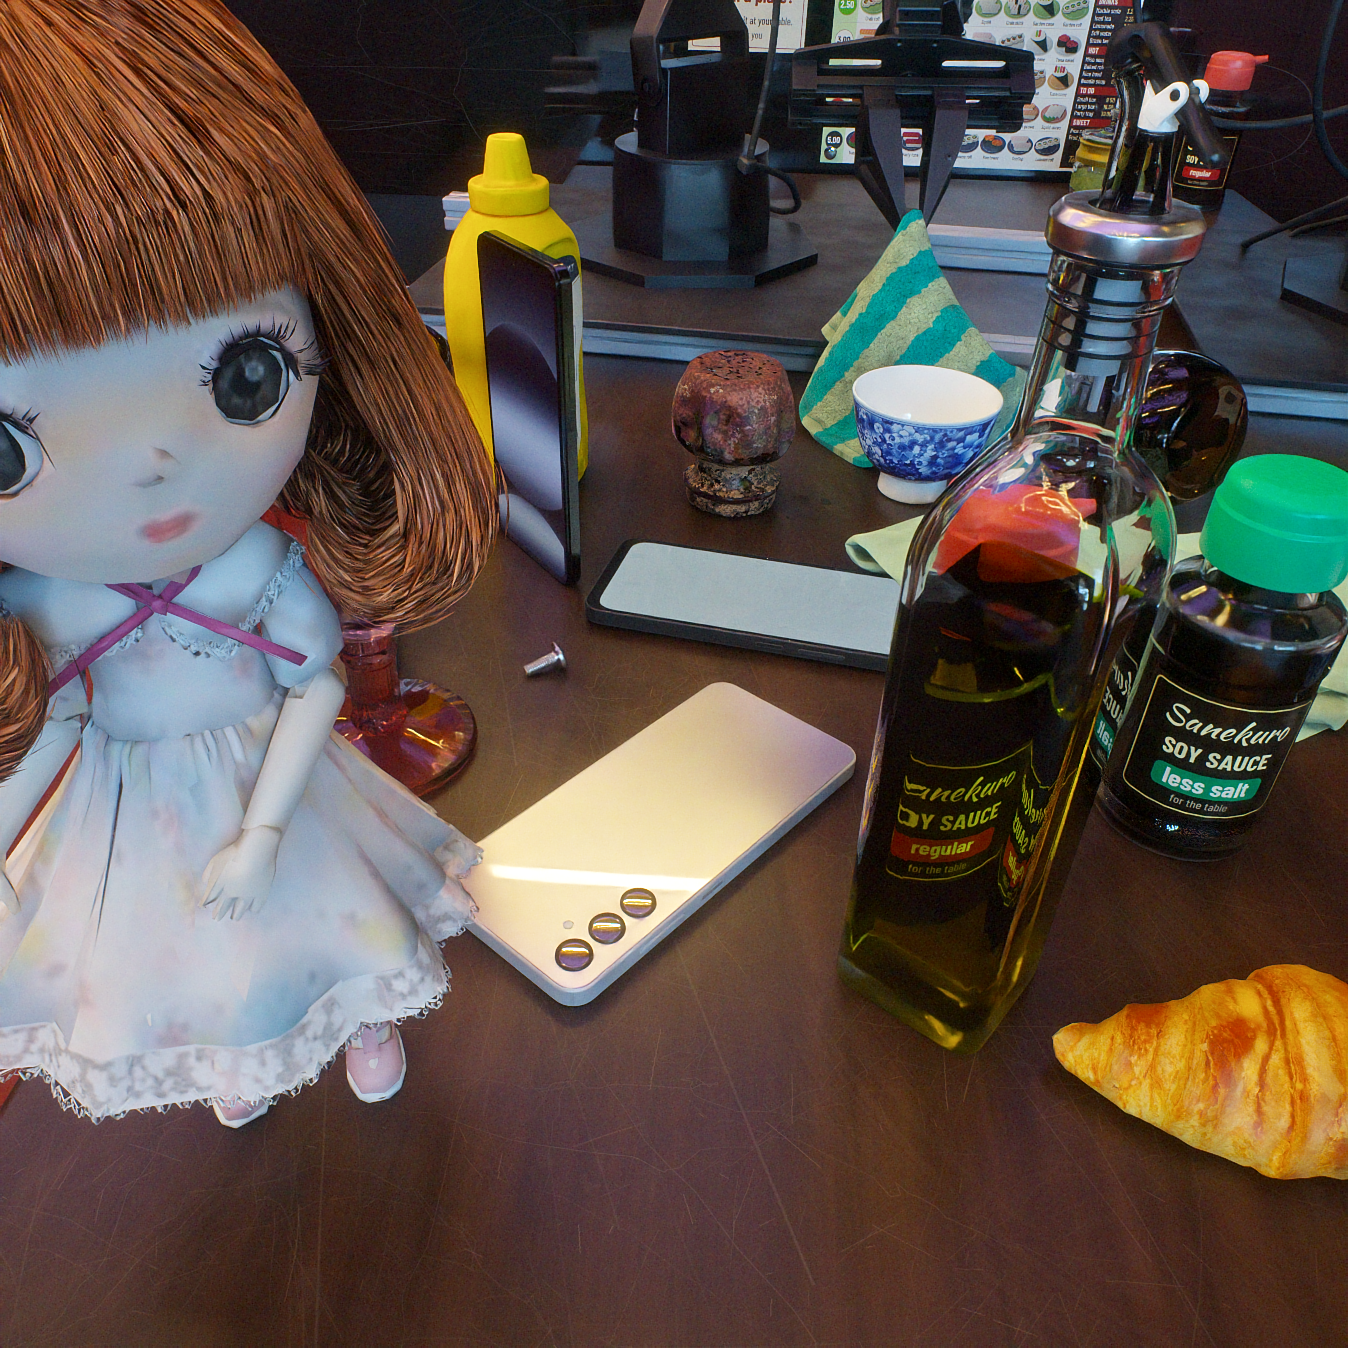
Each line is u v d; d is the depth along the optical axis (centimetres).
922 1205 31.5
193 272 16.5
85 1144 32.5
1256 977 34.8
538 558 59.0
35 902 26.1
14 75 14.8
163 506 18.6
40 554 18.2
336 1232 30.6
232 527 19.9
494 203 55.0
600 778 44.4
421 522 22.7
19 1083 34.1
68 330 15.7
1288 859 42.8
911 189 127.0
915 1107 34.0
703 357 61.8
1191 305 84.3
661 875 40.3
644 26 81.6
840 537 62.2
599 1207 31.3
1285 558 35.5
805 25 123.7
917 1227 31.0
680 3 81.2
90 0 15.5
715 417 59.8
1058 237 23.3
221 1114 33.1
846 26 123.4
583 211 102.7
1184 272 91.1
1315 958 38.9
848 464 69.6
